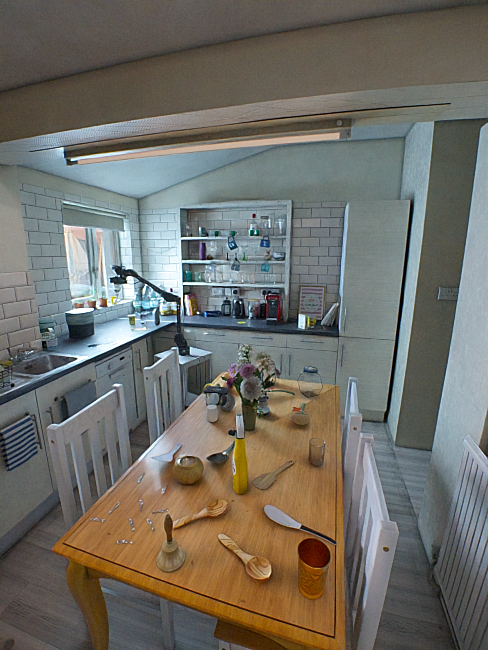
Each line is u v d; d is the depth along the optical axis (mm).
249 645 870
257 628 690
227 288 3537
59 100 1345
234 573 811
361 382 2854
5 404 1525
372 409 2880
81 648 1183
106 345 2379
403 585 1441
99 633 976
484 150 1265
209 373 2859
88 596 924
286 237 3070
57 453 1085
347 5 927
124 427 1470
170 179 3290
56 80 1327
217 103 1169
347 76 1034
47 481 1798
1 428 1508
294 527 943
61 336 2636
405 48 970
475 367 1263
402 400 2466
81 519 980
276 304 3123
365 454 1000
